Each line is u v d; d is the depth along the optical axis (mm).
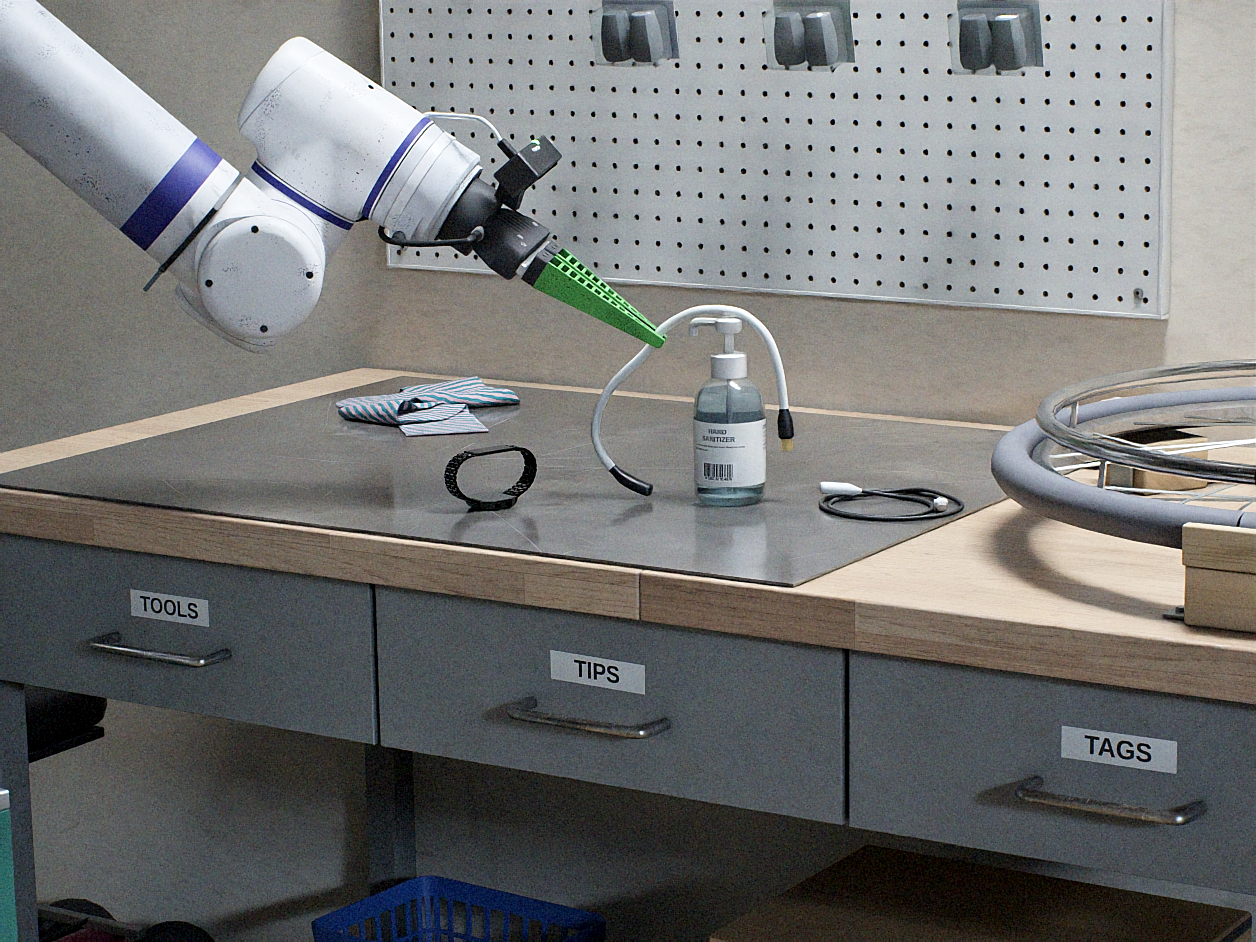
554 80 3144
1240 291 2799
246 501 2619
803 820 3161
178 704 2666
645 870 3283
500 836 3383
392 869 3383
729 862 3221
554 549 2411
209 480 2714
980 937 2677
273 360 3441
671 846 3259
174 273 2424
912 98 2924
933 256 2942
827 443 2843
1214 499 2319
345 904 3525
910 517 2494
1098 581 2286
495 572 2420
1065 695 2191
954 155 2910
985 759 2236
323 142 2526
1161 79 2783
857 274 2990
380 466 2767
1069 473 2699
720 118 3049
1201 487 2624
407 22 3232
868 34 2938
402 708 2528
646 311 3157
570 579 2381
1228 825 2139
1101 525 2206
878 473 2696
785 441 2568
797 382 3073
